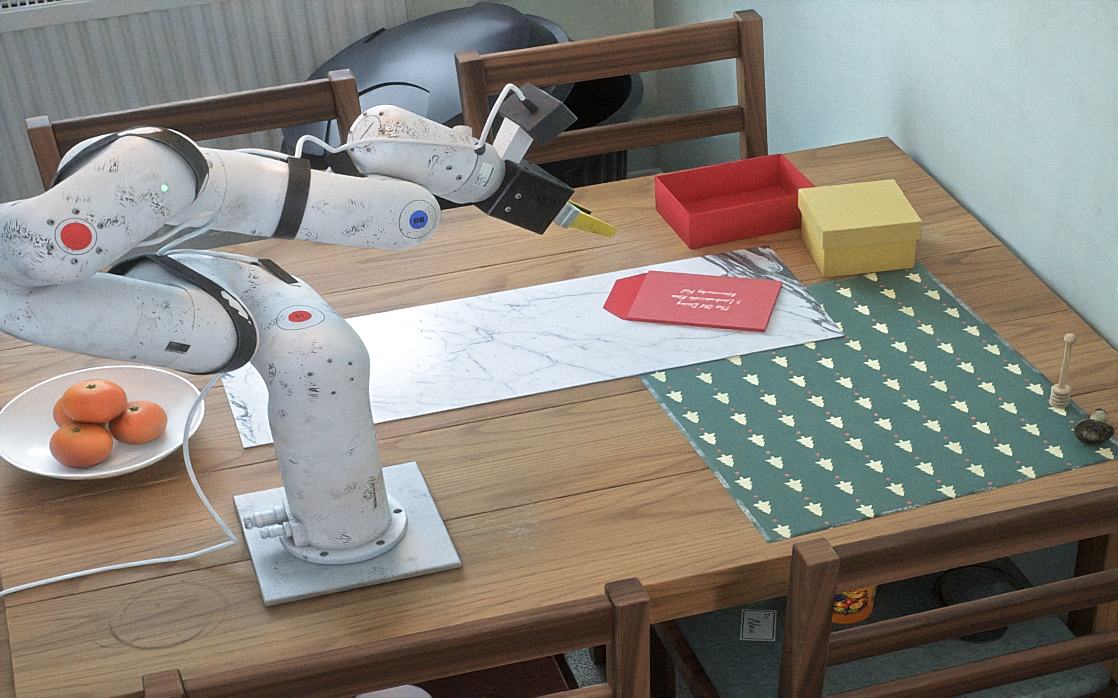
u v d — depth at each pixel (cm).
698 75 346.6
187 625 186.3
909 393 213.7
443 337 227.1
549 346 224.5
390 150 180.8
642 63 264.1
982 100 239.6
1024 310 226.9
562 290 234.9
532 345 224.8
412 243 179.7
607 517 197.5
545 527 196.6
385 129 180.8
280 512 193.5
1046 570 258.7
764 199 251.4
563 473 204.1
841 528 194.4
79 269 154.6
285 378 175.3
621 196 254.5
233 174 171.0
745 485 200.9
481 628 161.9
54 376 224.1
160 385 216.5
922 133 259.6
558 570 190.8
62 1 319.0
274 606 188.1
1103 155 214.3
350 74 253.9
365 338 227.7
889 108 268.0
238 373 222.6
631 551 192.8
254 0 328.0
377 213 175.6
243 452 209.8
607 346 224.0
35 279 155.2
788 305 229.7
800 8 290.2
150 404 209.9
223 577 192.1
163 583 191.8
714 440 207.9
